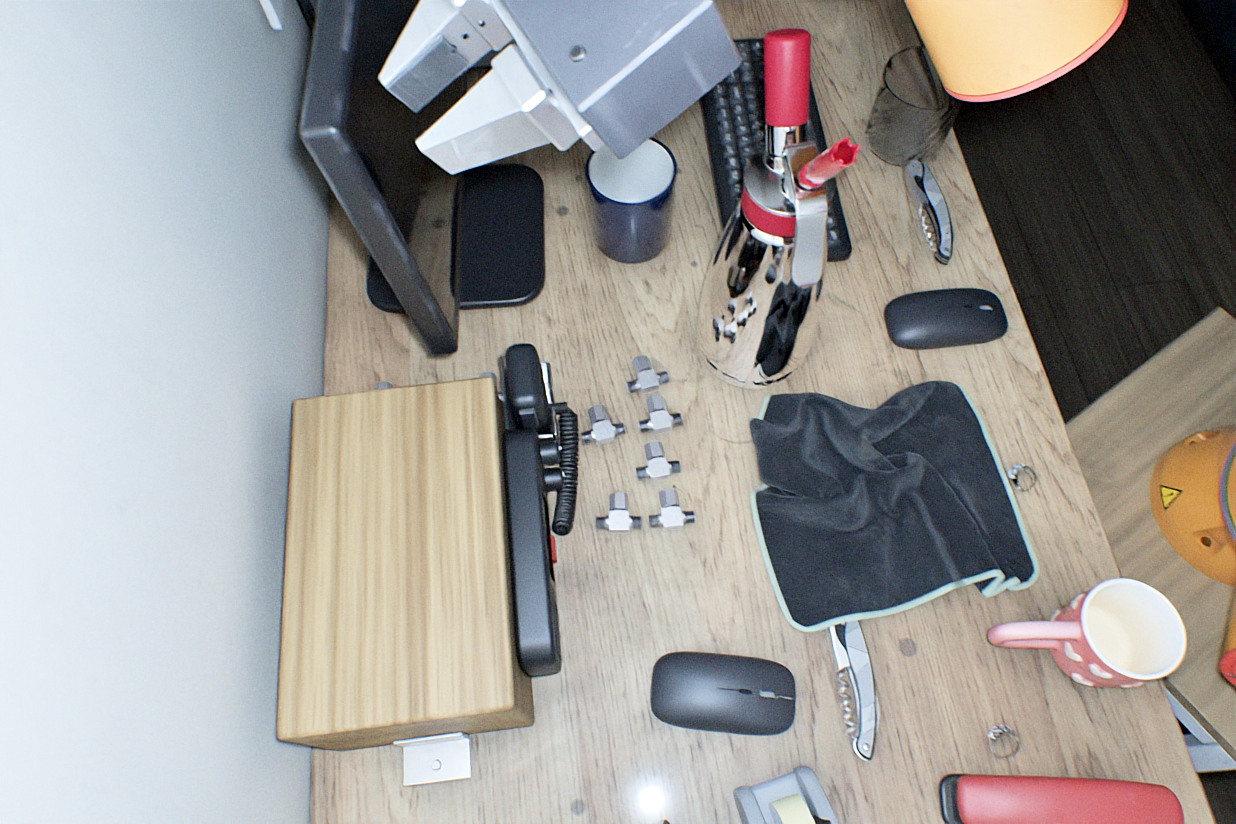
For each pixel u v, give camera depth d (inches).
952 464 28.53
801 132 22.12
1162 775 24.46
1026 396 29.69
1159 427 31.85
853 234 32.78
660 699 25.02
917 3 14.24
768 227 23.18
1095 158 71.17
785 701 25.06
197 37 23.36
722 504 28.20
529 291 31.37
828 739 25.04
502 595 22.29
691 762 24.84
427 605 22.21
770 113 21.98
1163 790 22.27
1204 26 75.86
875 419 27.43
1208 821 23.94
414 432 24.34
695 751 24.96
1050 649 25.69
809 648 26.16
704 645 26.26
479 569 22.59
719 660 25.30
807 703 25.48
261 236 26.39
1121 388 32.57
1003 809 22.47
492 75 12.97
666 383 29.92
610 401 29.90
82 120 17.24
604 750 25.02
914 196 33.06
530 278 31.61
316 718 21.06
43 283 15.36
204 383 21.30
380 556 22.79
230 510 21.92
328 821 24.34
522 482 24.59
